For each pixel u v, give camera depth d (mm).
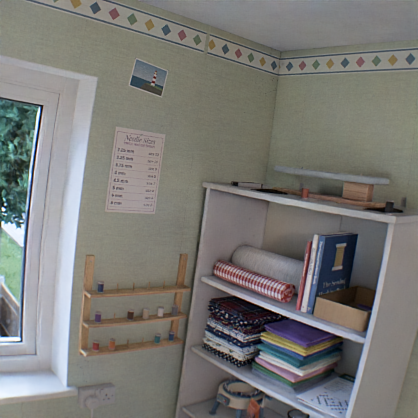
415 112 1567
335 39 1796
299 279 1567
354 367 1481
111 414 1523
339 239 1461
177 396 1737
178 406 1663
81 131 1565
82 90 1616
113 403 1533
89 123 1526
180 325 1756
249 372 1504
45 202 1570
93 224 1524
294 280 1579
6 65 1475
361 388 1125
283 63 2108
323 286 1413
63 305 1492
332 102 1863
